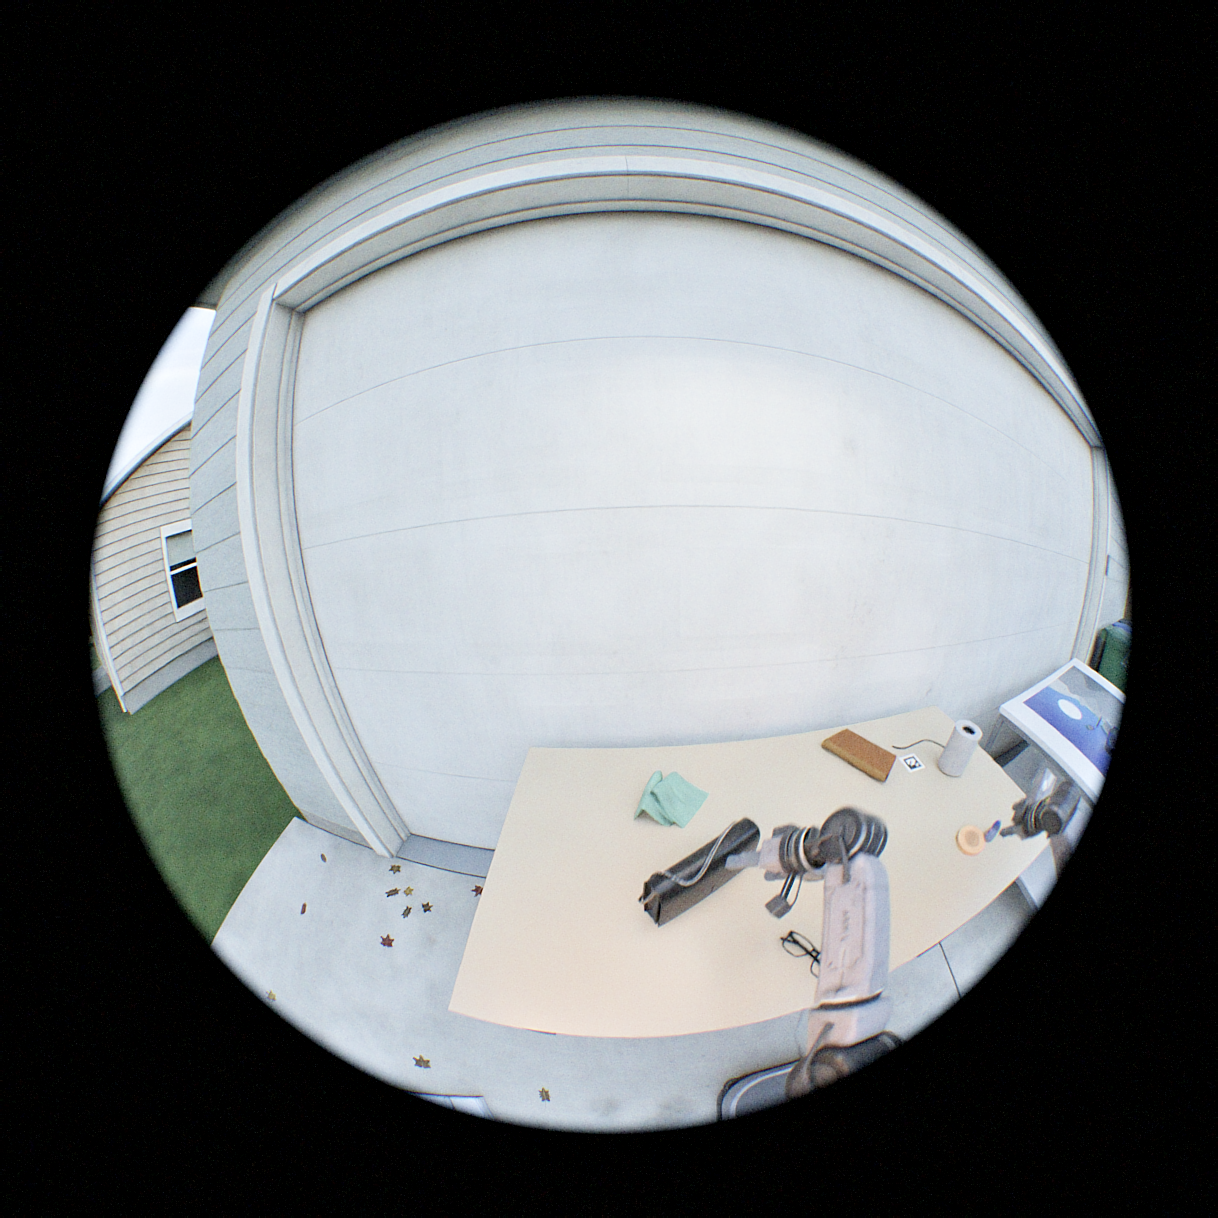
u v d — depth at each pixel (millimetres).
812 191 300
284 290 400
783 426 750
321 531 873
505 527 869
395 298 615
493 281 622
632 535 869
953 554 823
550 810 741
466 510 855
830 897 237
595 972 363
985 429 643
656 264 604
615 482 825
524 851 623
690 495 830
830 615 920
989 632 915
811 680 992
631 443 792
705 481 816
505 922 453
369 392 730
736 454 784
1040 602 839
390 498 840
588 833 675
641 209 509
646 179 376
